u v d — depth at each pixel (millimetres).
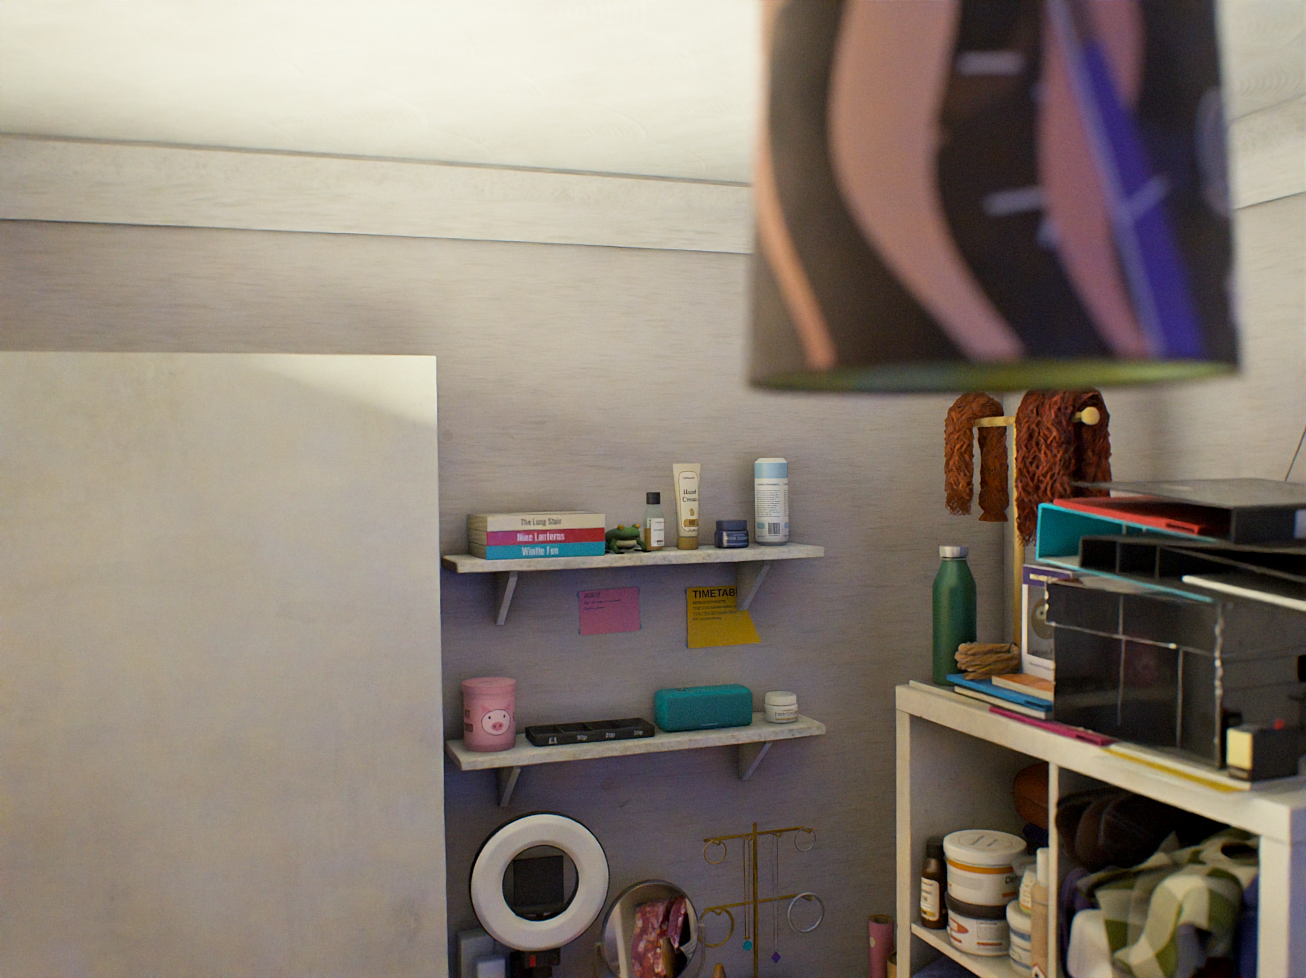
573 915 1884
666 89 1498
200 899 1695
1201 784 1301
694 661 2100
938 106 560
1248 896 1293
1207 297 573
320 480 1737
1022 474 1836
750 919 2146
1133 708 1455
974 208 554
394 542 1772
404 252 1917
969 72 555
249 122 1608
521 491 1989
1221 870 1368
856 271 582
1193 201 569
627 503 2053
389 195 1880
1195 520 1382
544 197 1956
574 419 2018
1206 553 1358
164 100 1501
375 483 1762
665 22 1266
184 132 1649
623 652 2055
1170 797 1368
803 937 2183
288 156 1760
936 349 559
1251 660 1345
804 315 606
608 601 2043
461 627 1958
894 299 569
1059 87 549
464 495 1956
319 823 1745
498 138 1714
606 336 2035
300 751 1735
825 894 2197
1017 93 550
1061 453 1765
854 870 2217
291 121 1608
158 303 1792
